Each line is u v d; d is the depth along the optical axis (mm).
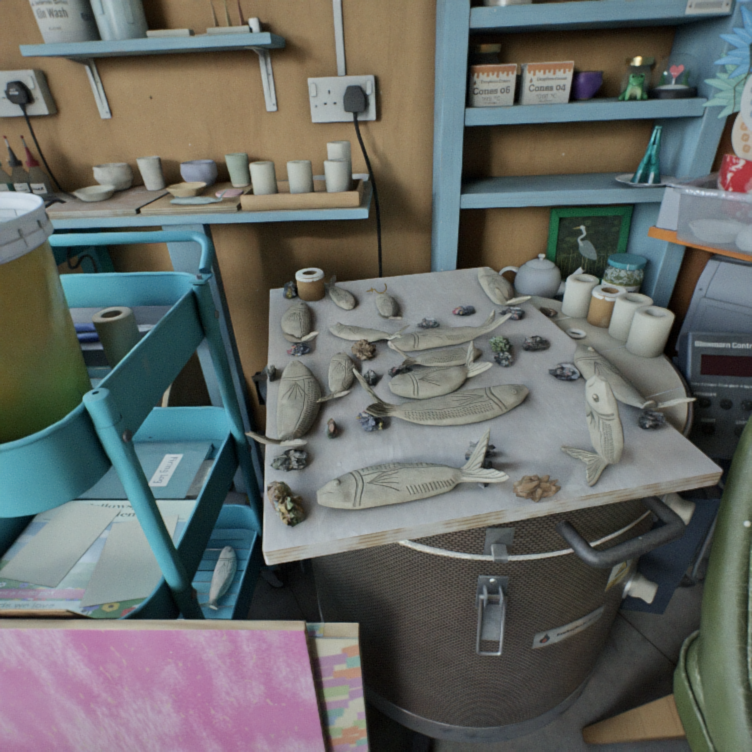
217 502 807
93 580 686
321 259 1303
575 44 1027
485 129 1120
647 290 1138
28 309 465
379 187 1197
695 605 1050
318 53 1049
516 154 1148
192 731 609
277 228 1260
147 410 588
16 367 466
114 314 628
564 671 670
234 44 918
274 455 504
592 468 463
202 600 985
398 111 1105
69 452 459
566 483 453
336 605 716
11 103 1087
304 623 511
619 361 670
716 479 464
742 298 1047
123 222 961
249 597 966
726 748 453
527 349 669
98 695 576
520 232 1248
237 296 1369
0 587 684
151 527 557
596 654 735
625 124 1107
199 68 1070
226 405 831
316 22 1019
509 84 937
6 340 450
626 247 1238
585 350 633
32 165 1107
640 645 982
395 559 544
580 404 559
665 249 1059
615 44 1025
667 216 837
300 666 535
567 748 839
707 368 641
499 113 927
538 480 425
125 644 526
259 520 991
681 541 714
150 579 684
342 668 555
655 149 964
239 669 542
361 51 1045
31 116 1132
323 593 761
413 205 1219
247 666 538
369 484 442
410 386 579
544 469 470
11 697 584
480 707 680
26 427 494
